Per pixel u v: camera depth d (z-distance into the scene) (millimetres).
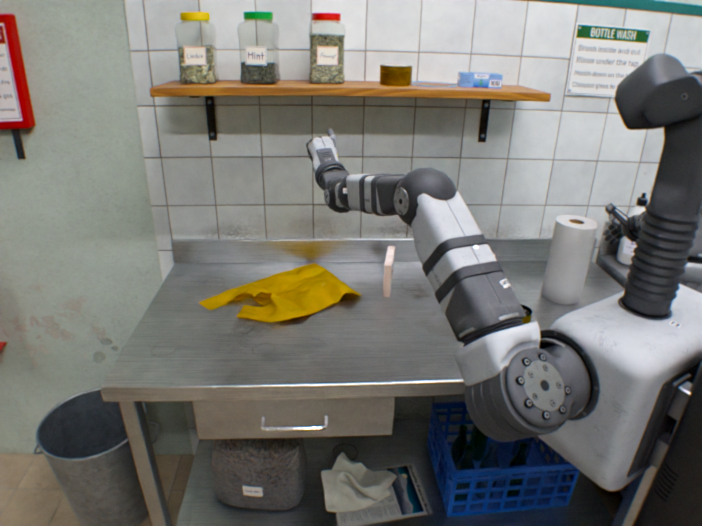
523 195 1565
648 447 616
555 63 1395
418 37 1345
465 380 615
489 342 569
